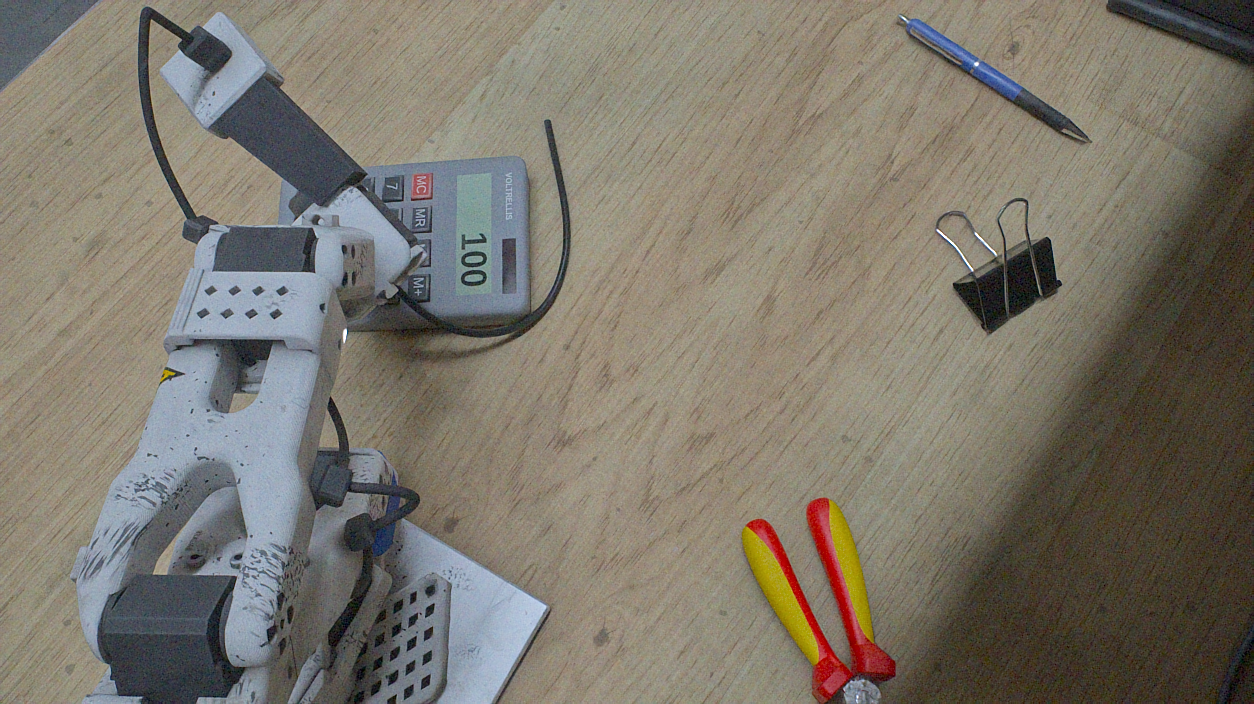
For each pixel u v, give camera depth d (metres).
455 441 0.549
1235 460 0.541
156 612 0.286
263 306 0.342
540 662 0.508
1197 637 0.509
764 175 0.605
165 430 0.323
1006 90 0.615
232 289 0.347
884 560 0.524
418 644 0.486
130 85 0.633
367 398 0.558
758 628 0.512
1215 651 0.506
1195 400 0.553
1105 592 0.517
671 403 0.555
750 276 0.582
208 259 0.362
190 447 0.319
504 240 0.569
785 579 0.504
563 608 0.517
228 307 0.342
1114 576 0.520
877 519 0.531
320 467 0.402
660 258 0.587
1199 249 0.585
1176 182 0.601
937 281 0.580
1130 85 0.625
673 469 0.542
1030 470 0.540
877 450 0.545
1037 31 0.640
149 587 0.296
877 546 0.526
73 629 0.516
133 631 0.283
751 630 0.512
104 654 0.290
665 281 0.581
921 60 0.633
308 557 0.346
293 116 0.412
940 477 0.539
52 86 0.634
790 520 0.532
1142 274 0.580
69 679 0.507
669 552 0.527
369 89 0.630
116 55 0.641
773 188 0.602
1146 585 0.518
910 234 0.590
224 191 0.606
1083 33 0.639
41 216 0.601
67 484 0.543
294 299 0.343
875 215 0.595
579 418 0.553
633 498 0.537
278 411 0.327
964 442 0.546
